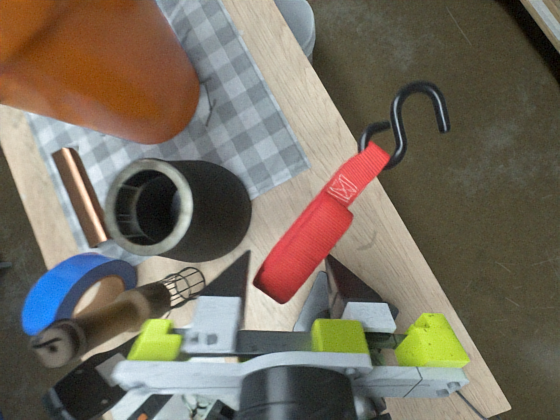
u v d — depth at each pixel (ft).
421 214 4.035
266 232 1.269
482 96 3.977
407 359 0.401
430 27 4.164
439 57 4.116
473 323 3.830
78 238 1.449
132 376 0.338
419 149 4.092
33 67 0.648
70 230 1.465
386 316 0.416
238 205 1.127
